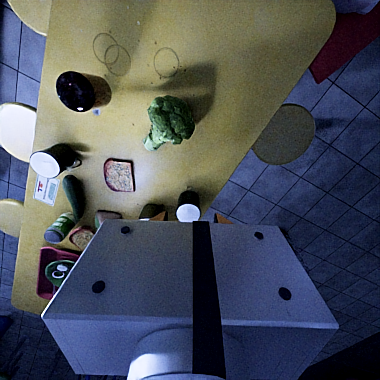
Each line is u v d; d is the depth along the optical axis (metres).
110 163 0.619
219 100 0.538
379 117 1.264
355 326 2.521
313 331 0.085
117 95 0.534
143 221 0.141
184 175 0.652
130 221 0.140
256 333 0.086
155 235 0.128
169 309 0.086
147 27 0.462
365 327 2.531
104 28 0.464
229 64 0.497
